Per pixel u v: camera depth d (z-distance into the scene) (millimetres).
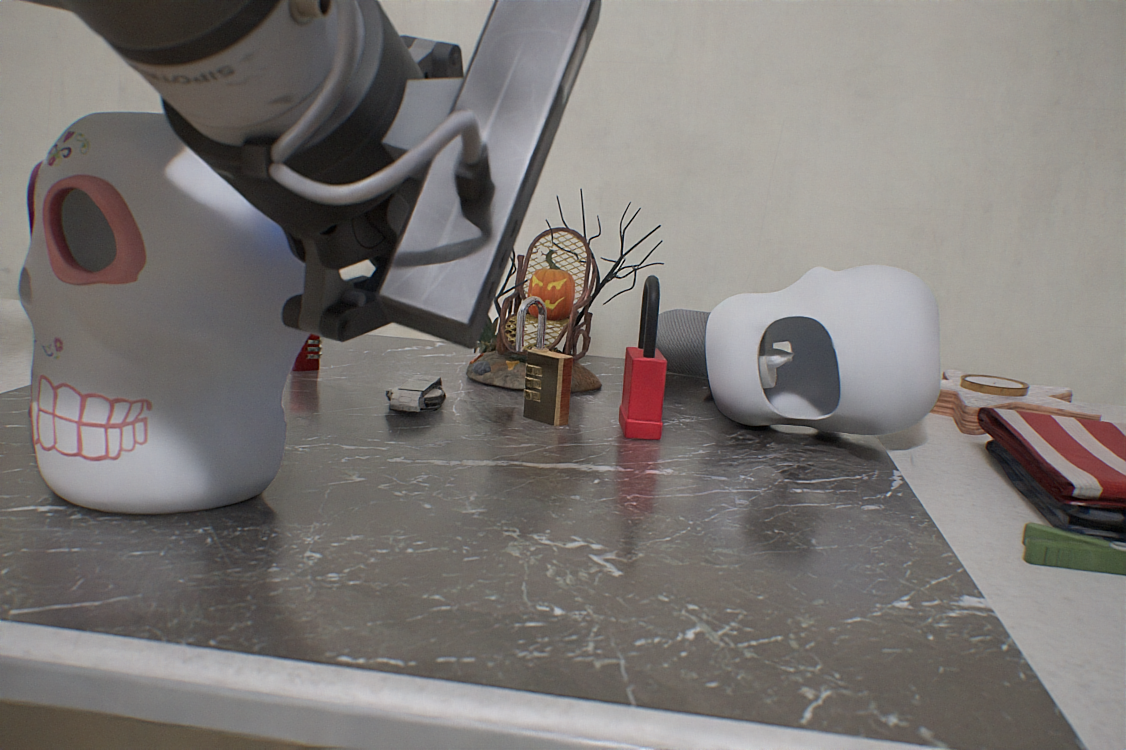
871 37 817
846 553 433
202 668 302
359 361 766
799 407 664
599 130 859
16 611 325
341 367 739
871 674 325
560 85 314
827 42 822
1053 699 318
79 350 400
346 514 436
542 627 341
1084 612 391
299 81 287
